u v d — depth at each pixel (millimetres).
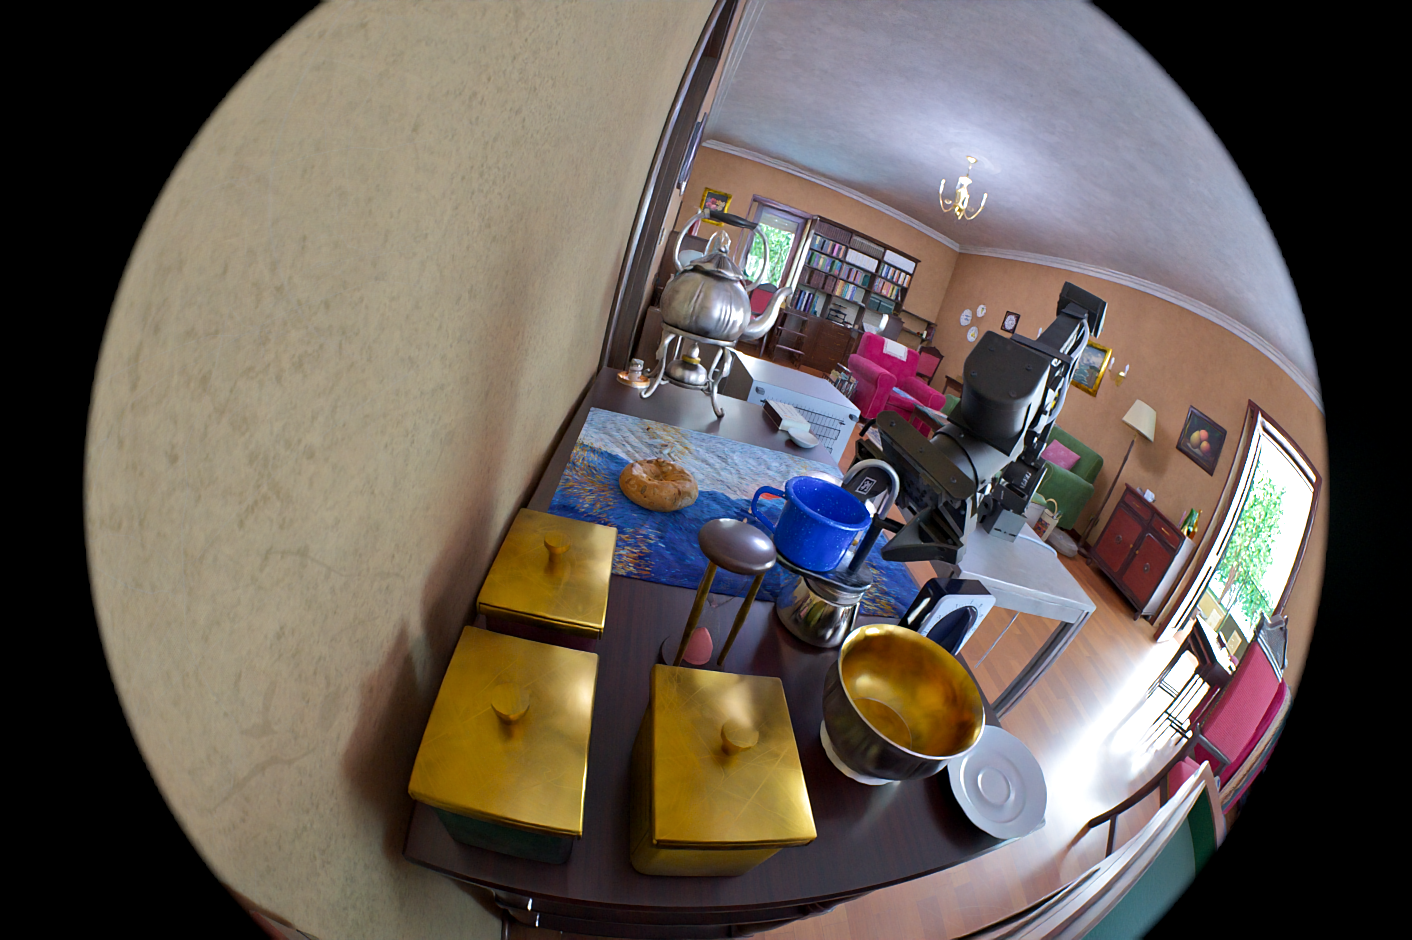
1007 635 1828
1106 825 803
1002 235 4474
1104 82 643
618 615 337
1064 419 4031
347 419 114
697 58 617
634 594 362
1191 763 505
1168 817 75
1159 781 593
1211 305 1688
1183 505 2320
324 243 73
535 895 145
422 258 131
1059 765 1116
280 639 84
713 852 151
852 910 671
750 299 5910
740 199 5815
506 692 156
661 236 1971
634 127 432
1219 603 4404
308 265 71
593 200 386
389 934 95
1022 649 1751
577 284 455
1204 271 1398
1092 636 2028
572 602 232
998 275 5281
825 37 1787
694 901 164
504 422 319
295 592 94
